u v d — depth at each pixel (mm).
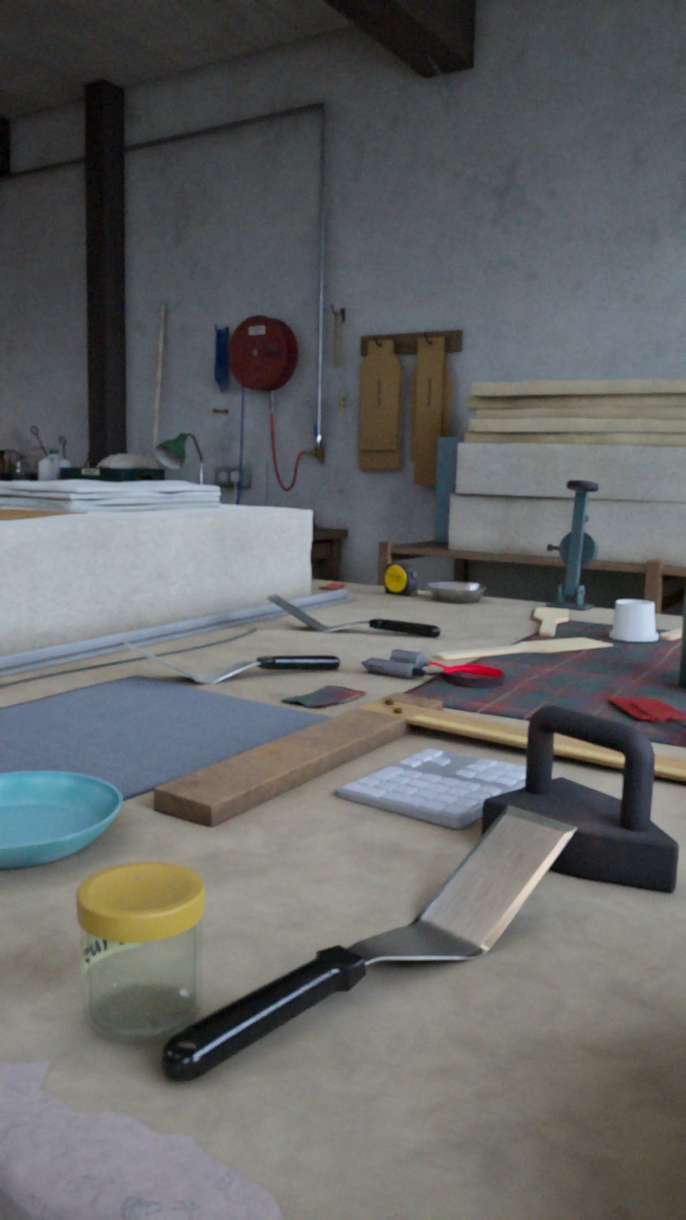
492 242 3706
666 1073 423
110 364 4737
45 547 1311
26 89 4644
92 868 627
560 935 550
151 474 4482
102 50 4184
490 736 908
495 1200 347
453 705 1073
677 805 769
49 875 615
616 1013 471
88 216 4661
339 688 1129
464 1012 470
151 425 4784
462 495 3237
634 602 1540
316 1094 406
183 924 434
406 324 3951
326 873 629
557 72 3488
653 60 3302
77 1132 373
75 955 516
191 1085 409
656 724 1009
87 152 4616
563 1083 416
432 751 879
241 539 1702
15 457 5372
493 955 526
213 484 4612
